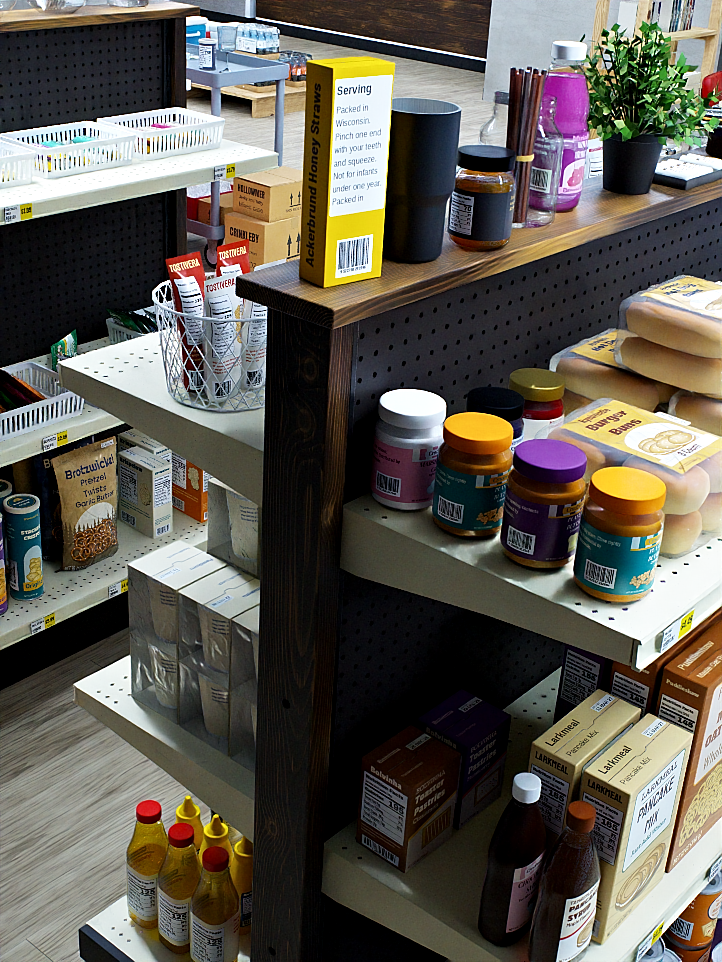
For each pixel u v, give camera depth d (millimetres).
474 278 1453
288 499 1446
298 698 1542
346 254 1340
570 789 1510
